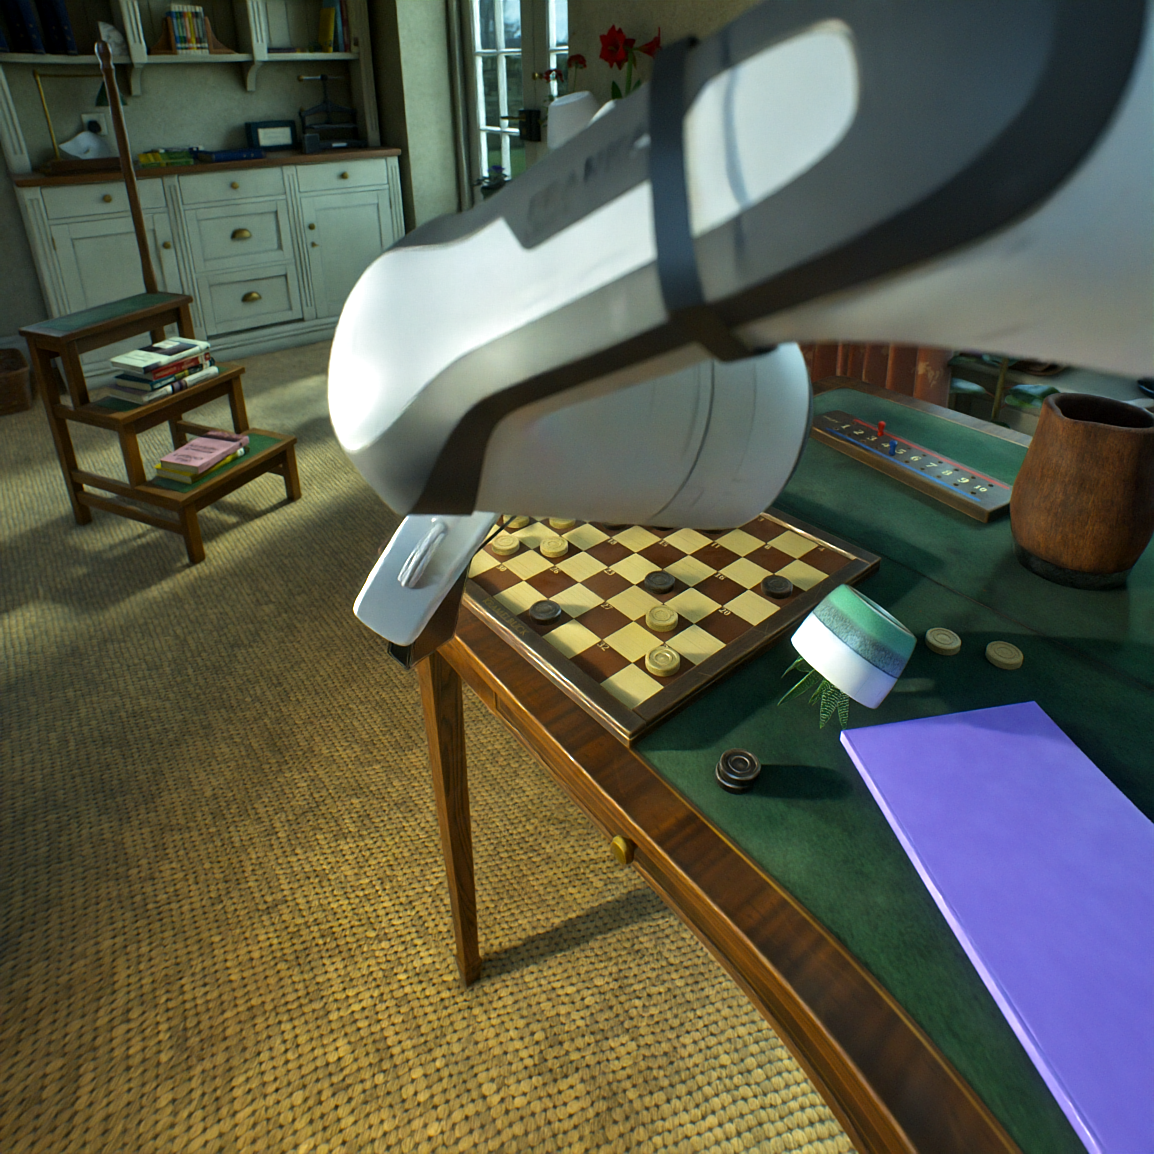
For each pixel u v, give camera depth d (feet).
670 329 0.528
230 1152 3.398
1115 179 0.372
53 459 8.952
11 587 6.726
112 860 4.410
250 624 6.253
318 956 3.900
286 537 7.415
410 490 0.803
